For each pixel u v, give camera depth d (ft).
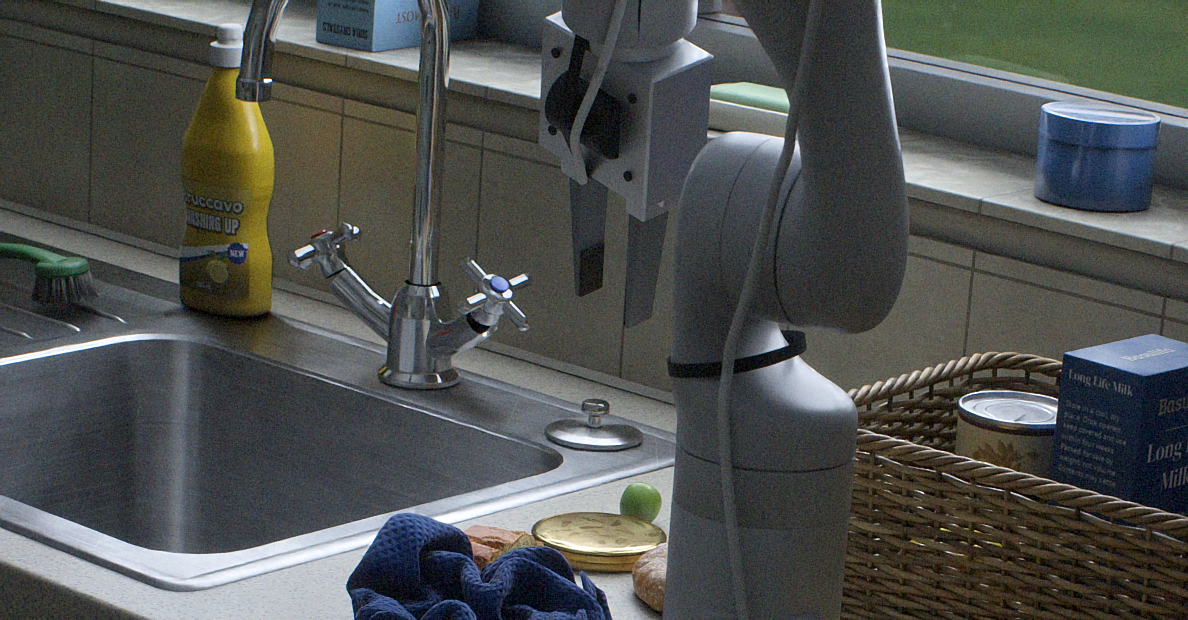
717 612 5.389
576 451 7.296
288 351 7.915
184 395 8.011
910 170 7.341
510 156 7.941
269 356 7.857
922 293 7.251
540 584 6.079
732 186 5.214
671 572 5.468
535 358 8.020
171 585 6.205
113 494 8.001
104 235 8.942
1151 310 6.885
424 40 7.472
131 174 8.838
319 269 8.448
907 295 7.278
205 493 8.041
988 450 6.440
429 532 6.084
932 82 7.792
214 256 8.126
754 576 5.370
